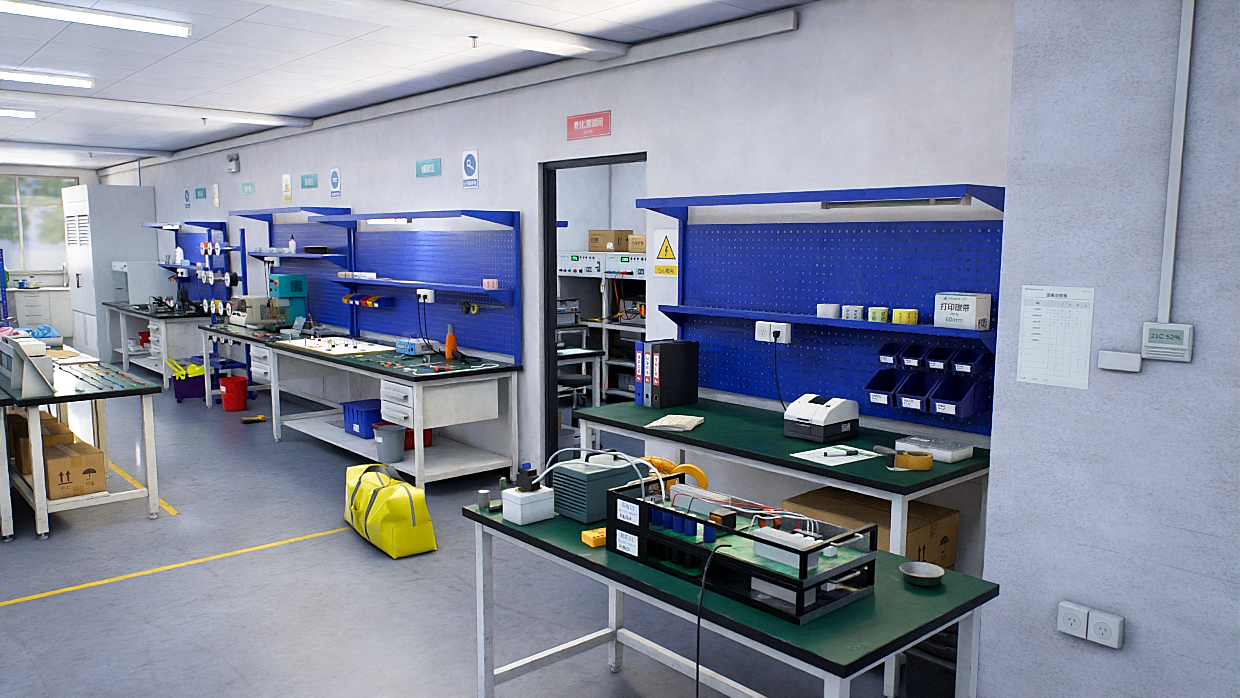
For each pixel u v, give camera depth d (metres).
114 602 4.067
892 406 3.644
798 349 4.230
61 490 5.001
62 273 13.866
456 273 6.433
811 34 4.088
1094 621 2.647
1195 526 2.465
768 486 4.495
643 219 9.530
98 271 11.657
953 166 3.635
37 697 3.225
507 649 3.613
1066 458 2.709
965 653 2.332
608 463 2.885
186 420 8.130
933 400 3.495
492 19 4.363
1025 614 2.843
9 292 13.015
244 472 6.331
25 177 13.503
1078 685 2.737
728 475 4.691
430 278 6.707
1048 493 2.758
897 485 3.069
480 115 6.122
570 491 2.898
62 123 8.459
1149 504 2.547
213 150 10.027
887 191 3.426
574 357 6.518
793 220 4.248
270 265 8.314
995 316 3.509
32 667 3.450
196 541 4.888
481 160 6.158
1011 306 2.796
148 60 5.444
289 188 8.630
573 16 4.338
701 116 4.626
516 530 2.744
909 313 3.641
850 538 2.167
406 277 6.978
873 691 3.285
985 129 3.525
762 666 3.475
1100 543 2.656
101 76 5.989
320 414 7.666
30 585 4.263
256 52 5.201
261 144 9.074
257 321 8.525
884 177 3.871
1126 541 2.601
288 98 6.908
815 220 4.155
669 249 4.873
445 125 6.464
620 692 3.273
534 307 5.841
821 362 4.130
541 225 5.756
